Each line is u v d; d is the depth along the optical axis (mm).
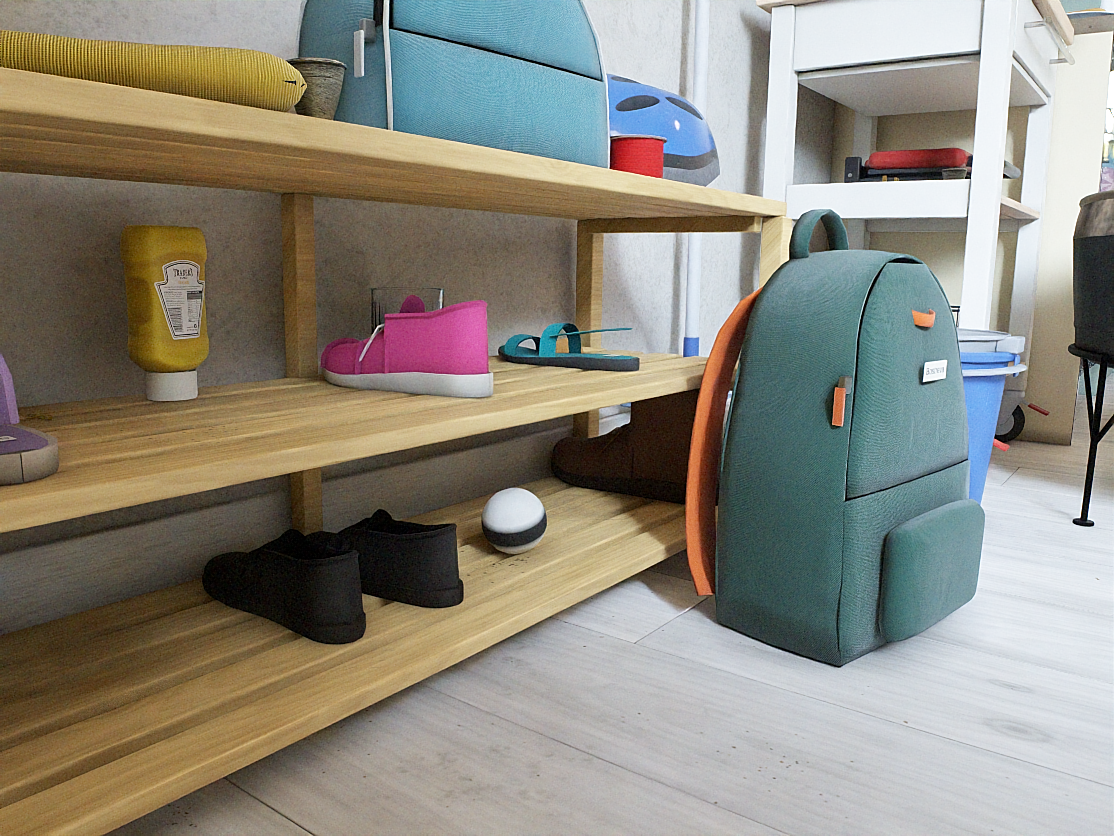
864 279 803
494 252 1175
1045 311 1873
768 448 820
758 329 851
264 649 702
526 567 887
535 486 1217
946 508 857
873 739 678
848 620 793
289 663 661
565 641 854
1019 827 566
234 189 824
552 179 725
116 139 490
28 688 614
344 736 672
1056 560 1114
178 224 813
